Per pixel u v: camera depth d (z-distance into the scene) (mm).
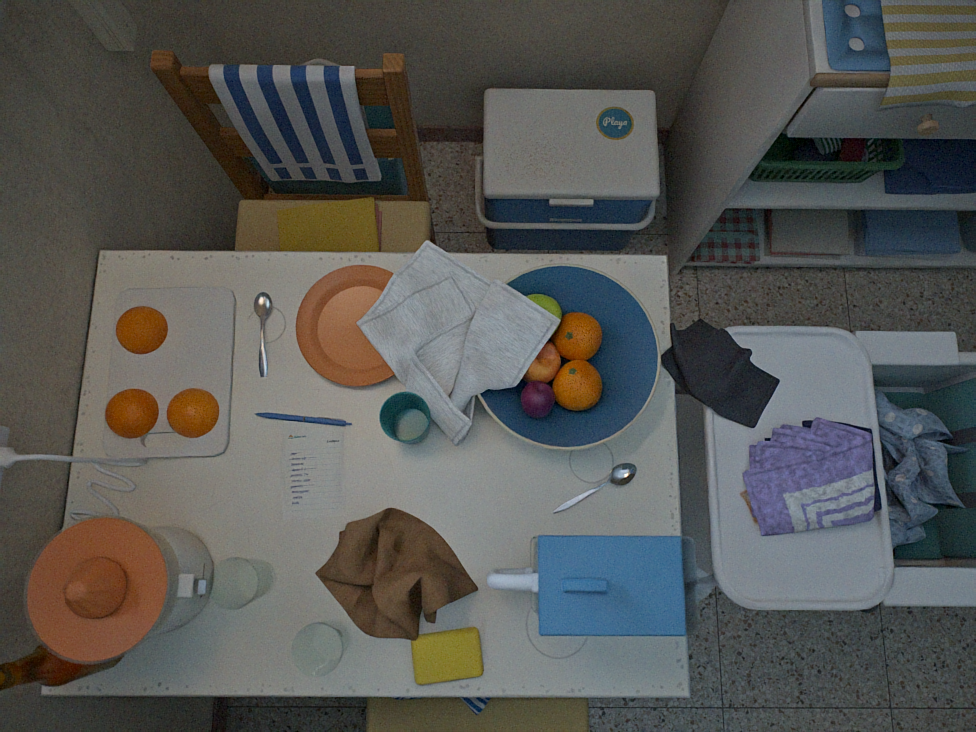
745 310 1859
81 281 1051
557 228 1709
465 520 1008
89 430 1029
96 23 1056
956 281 1884
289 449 1024
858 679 1667
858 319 1858
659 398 1050
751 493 1016
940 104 1076
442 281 1078
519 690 961
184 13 1400
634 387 996
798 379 1071
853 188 1499
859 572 1012
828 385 1070
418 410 1038
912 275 1886
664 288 1087
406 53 1607
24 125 920
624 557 759
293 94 1080
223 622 975
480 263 1092
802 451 1008
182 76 1052
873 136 1191
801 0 1098
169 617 877
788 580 1008
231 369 1043
